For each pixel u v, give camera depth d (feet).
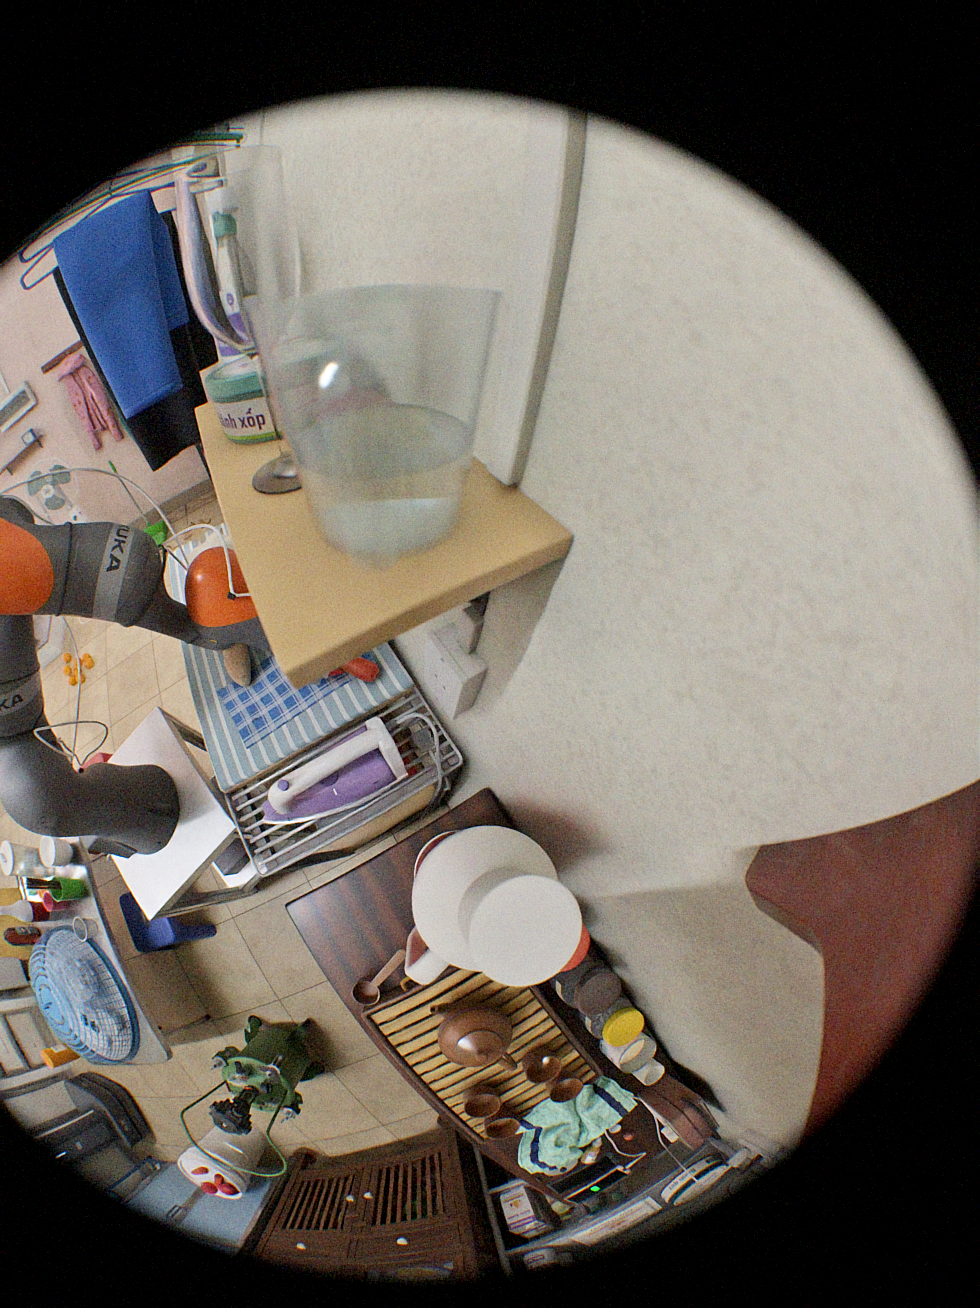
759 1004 0.397
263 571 0.524
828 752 0.259
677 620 0.463
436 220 0.258
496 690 1.258
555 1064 0.995
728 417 0.221
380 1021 1.217
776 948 0.368
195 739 3.229
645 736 0.652
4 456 2.645
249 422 0.675
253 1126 1.939
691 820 0.594
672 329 0.197
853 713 0.210
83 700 4.908
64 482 3.828
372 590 0.504
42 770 1.097
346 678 2.157
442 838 1.264
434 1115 2.359
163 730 2.545
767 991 0.375
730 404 0.208
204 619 1.461
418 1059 1.113
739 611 0.349
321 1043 2.908
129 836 1.827
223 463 0.706
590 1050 1.153
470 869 0.812
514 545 0.551
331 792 1.715
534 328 0.323
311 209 0.349
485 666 1.222
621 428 0.366
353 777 1.739
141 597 1.137
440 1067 1.090
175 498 7.027
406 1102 2.483
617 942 1.240
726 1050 0.524
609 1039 0.967
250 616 1.555
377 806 1.929
